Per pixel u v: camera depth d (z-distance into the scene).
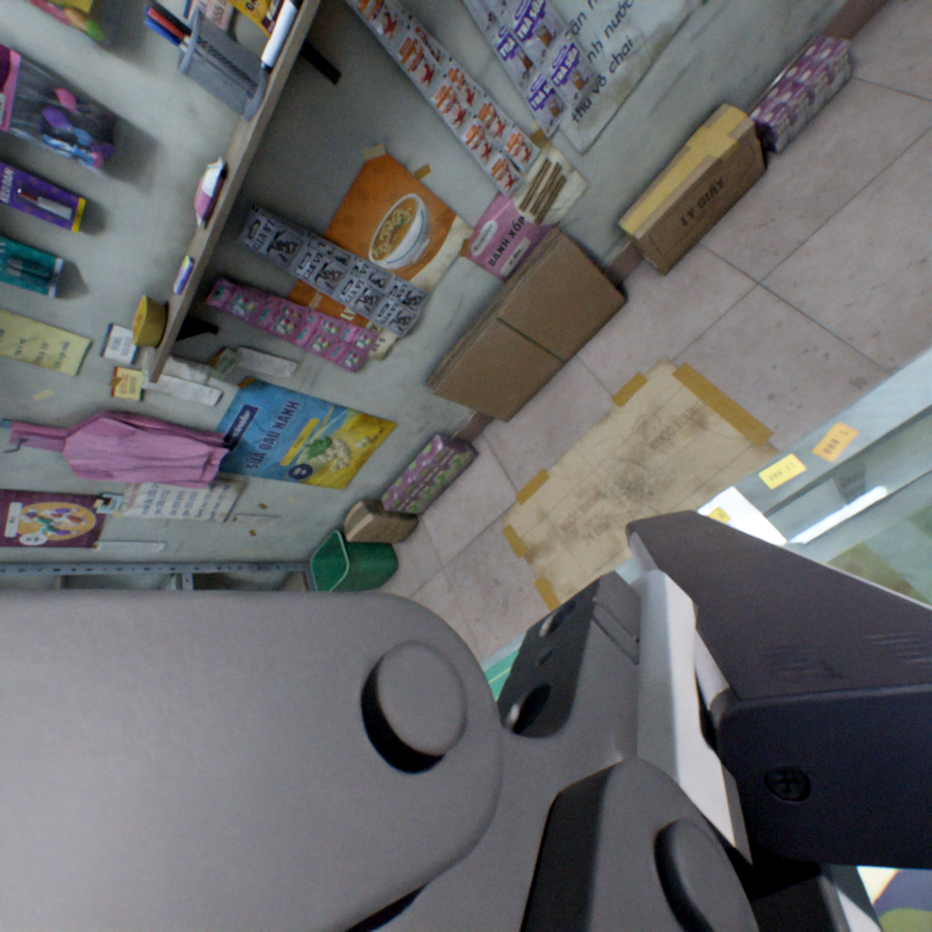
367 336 1.153
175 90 0.680
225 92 0.635
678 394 1.213
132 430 1.037
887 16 1.031
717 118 1.060
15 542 1.204
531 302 1.210
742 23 0.946
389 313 1.113
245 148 0.675
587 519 1.338
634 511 1.245
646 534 0.128
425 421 1.523
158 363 0.872
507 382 1.435
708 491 1.125
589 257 1.265
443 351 1.312
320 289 0.995
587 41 0.851
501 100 0.871
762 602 0.055
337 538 1.834
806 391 1.022
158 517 1.352
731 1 0.904
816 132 1.092
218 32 0.650
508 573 1.508
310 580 1.865
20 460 1.034
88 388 0.972
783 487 0.285
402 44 0.739
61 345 0.883
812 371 1.021
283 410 1.235
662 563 0.088
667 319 1.272
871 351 0.955
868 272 0.980
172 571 1.523
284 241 0.884
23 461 1.039
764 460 1.053
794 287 1.071
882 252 0.969
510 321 1.233
